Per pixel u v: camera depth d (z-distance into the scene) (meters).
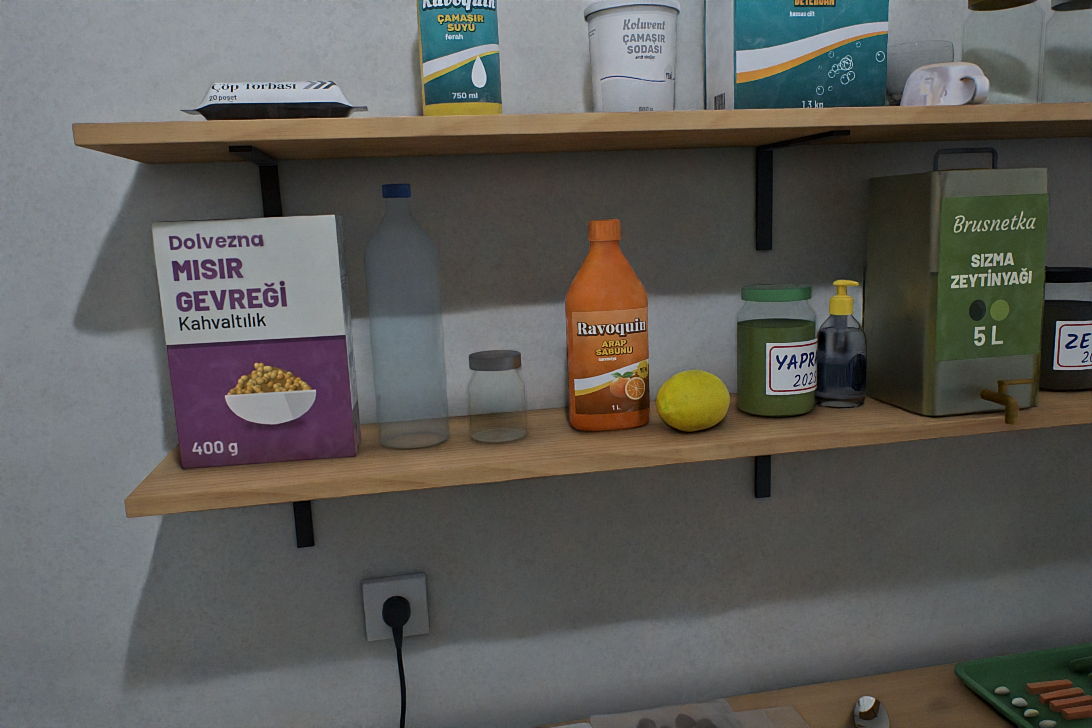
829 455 1.222
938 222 0.948
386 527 1.117
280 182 1.019
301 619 1.117
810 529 1.237
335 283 0.897
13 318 0.989
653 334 1.140
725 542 1.215
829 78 0.950
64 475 1.030
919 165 1.171
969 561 1.299
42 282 0.988
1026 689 1.207
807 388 1.014
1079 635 1.364
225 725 1.122
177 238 0.871
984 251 0.961
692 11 1.076
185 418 0.904
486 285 1.087
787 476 1.215
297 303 0.896
